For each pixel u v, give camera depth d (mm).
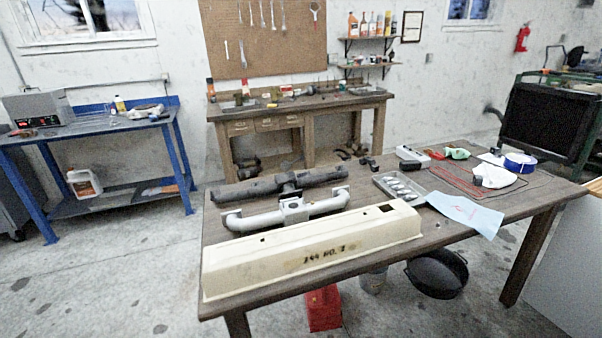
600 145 2201
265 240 749
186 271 1757
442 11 2970
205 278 660
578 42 3908
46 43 1955
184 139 2609
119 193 2323
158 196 2274
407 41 2953
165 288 1638
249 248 722
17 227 1976
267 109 2138
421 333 1327
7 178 1964
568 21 3669
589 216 1113
